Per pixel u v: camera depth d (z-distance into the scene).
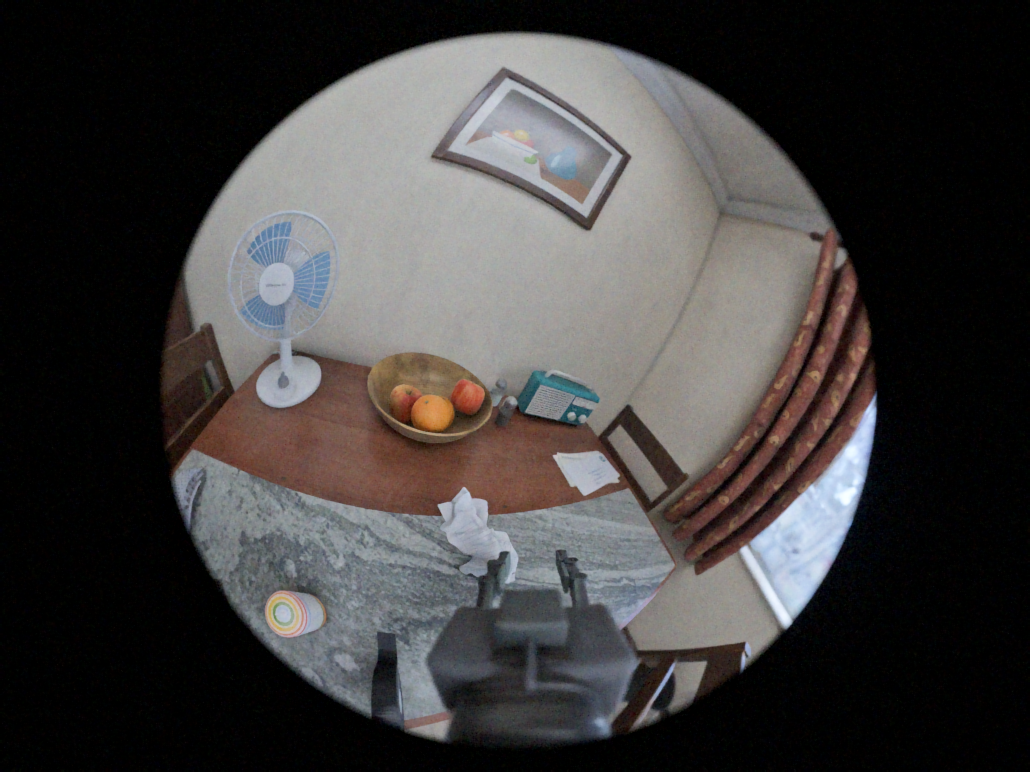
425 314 0.525
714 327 0.644
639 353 0.881
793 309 0.251
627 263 0.592
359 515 0.227
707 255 0.620
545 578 0.271
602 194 0.402
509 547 0.301
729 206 0.379
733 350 0.556
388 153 0.196
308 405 0.309
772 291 0.331
